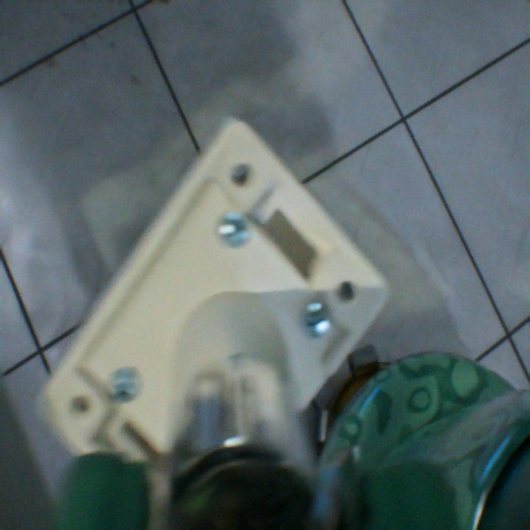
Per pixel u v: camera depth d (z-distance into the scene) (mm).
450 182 1385
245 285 174
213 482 117
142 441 190
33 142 1279
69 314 1233
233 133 167
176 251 172
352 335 175
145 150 1307
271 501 118
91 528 103
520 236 1387
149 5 1360
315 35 1400
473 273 1358
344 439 1001
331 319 176
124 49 1337
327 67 1391
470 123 1416
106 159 1293
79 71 1316
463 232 1370
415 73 1418
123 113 1314
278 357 153
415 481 112
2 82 1292
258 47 1377
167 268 172
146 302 173
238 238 171
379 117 1388
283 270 174
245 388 132
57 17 1329
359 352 1156
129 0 1358
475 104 1426
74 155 1286
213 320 162
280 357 154
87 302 1242
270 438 119
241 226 170
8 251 1237
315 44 1397
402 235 1350
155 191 1296
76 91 1308
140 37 1346
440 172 1386
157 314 174
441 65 1430
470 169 1397
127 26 1346
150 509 111
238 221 170
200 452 117
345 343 175
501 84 1444
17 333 1214
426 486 111
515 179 1408
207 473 118
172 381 159
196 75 1348
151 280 172
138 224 1280
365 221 1345
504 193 1399
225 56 1364
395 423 1006
